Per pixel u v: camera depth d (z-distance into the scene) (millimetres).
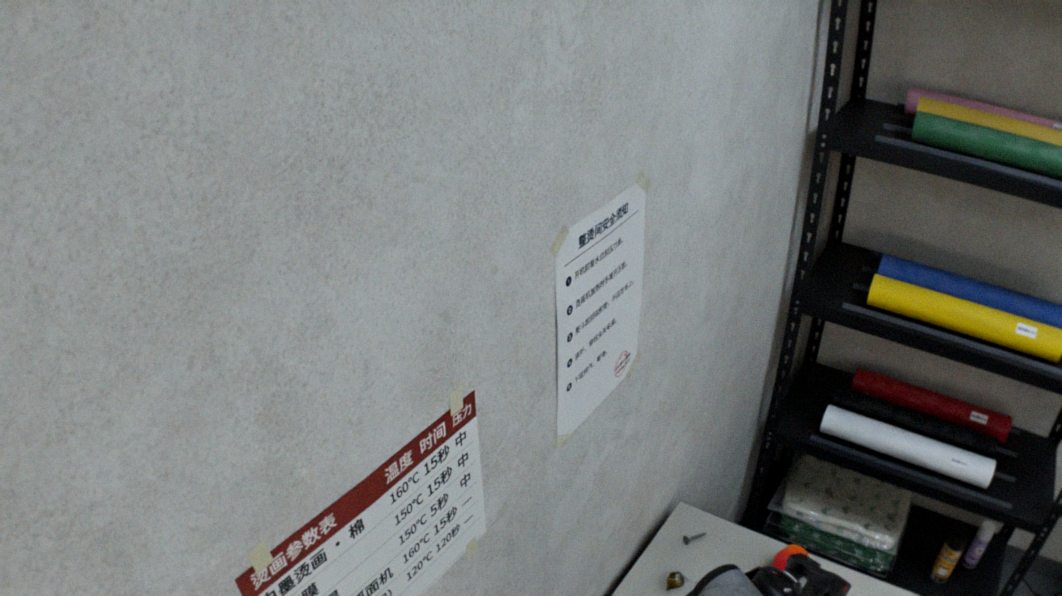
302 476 537
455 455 713
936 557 2015
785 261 1723
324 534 575
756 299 1570
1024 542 2021
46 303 332
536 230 723
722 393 1549
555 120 695
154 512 424
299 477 535
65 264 337
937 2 1571
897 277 1715
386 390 596
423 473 674
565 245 780
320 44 440
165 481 427
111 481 391
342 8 445
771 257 1585
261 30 399
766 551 1305
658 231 986
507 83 615
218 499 470
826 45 1551
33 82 295
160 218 380
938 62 1638
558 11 646
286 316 483
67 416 357
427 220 581
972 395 1956
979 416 1849
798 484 2143
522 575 938
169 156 374
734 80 1084
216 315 433
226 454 467
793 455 2453
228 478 473
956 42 1587
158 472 421
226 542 485
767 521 2216
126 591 415
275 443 504
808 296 1750
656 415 1205
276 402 495
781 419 2002
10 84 285
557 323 810
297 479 533
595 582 1209
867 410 1934
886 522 1980
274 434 501
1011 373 1476
